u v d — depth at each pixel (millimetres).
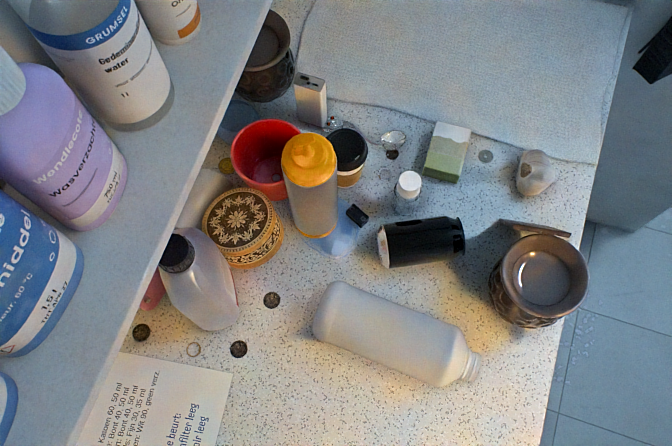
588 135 977
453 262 917
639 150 1460
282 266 918
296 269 916
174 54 683
